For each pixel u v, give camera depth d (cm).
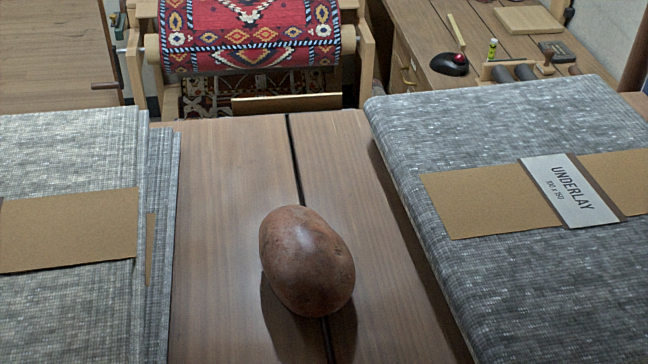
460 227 48.8
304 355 45.4
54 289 43.5
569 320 42.2
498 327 41.7
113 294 43.2
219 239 54.2
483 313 42.6
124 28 224.4
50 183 52.0
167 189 55.4
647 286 44.7
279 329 47.1
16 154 54.9
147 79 303.4
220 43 228.4
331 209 57.4
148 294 46.3
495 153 56.6
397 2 231.9
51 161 54.2
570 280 45.0
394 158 56.1
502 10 223.7
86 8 412.1
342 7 236.2
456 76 191.1
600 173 54.4
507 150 57.0
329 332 47.1
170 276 48.4
